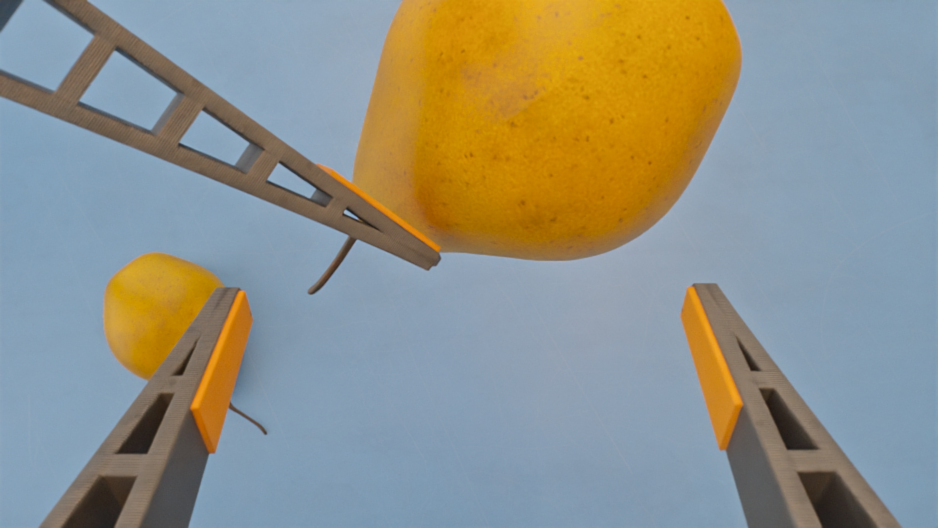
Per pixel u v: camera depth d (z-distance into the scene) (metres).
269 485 0.395
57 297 0.414
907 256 0.394
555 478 0.388
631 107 0.113
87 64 0.098
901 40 0.410
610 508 0.384
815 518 0.081
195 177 0.420
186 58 0.430
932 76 0.407
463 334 0.400
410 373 0.399
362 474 0.393
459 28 0.116
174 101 0.113
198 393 0.099
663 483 0.385
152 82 0.429
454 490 0.390
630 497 0.385
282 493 0.394
